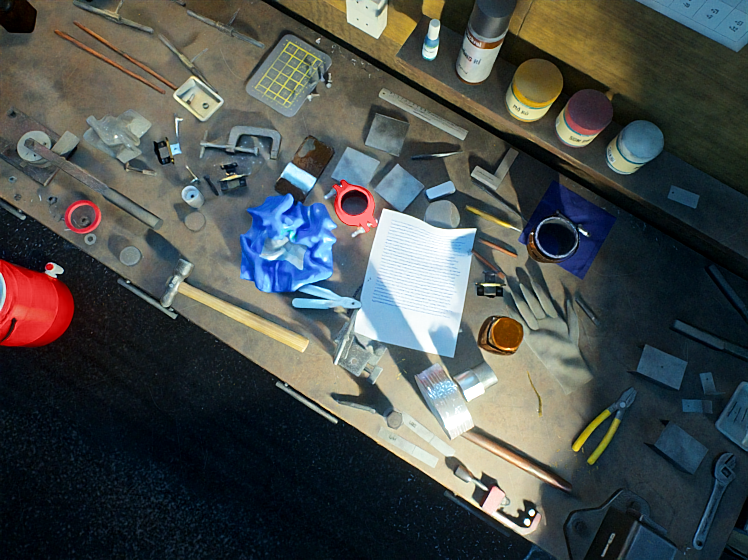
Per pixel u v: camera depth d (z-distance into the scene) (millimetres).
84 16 1175
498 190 1117
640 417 1030
